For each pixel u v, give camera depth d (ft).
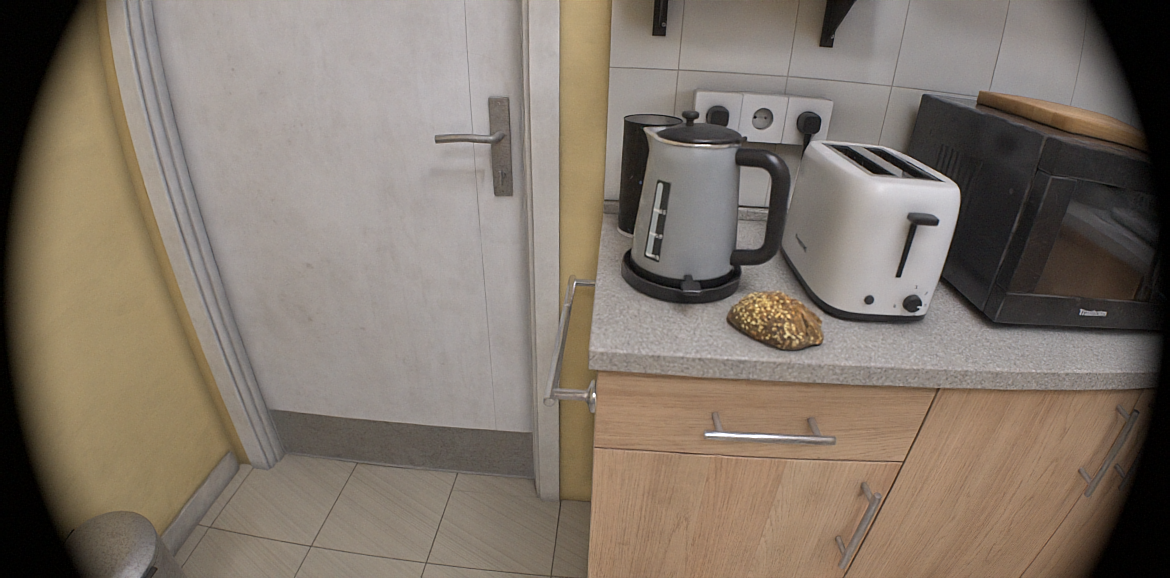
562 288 3.730
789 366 1.941
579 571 4.183
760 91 2.962
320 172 3.633
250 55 3.251
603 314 2.201
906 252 2.004
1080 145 1.718
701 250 2.223
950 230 1.977
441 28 3.119
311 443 5.027
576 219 3.464
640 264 2.385
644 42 2.883
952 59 2.764
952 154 2.457
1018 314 2.087
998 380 1.909
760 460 2.286
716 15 2.784
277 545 4.220
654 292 2.319
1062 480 2.266
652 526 2.557
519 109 3.332
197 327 4.127
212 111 3.452
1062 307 2.052
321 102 3.387
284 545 4.228
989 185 2.174
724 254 2.279
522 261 3.867
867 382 1.953
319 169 3.623
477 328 4.193
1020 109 2.210
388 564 4.154
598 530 2.602
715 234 2.210
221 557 4.047
